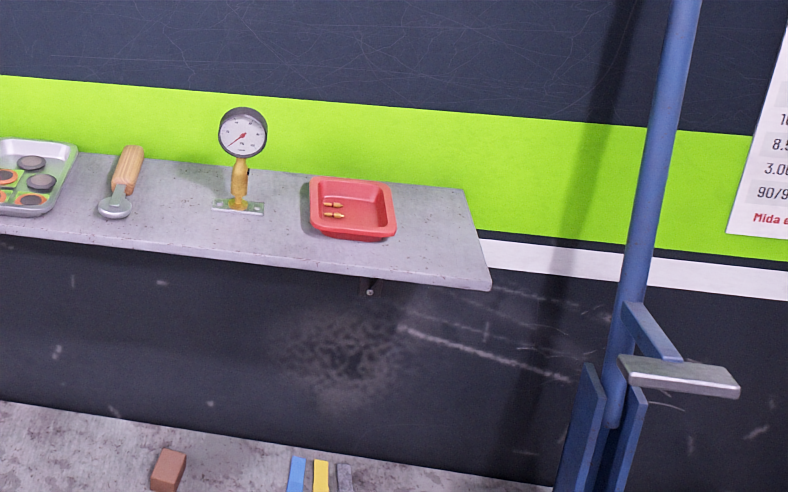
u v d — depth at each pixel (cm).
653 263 98.0
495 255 101.7
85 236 92.5
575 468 91.5
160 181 101.8
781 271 95.3
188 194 99.2
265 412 116.5
